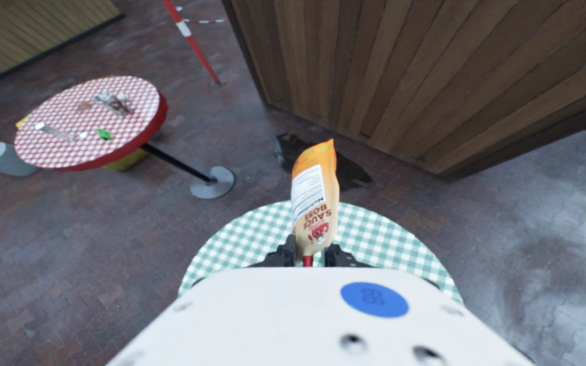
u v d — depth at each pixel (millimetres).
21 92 2898
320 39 1107
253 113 2139
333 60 1178
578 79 677
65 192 1976
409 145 1454
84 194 1935
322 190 166
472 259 1309
